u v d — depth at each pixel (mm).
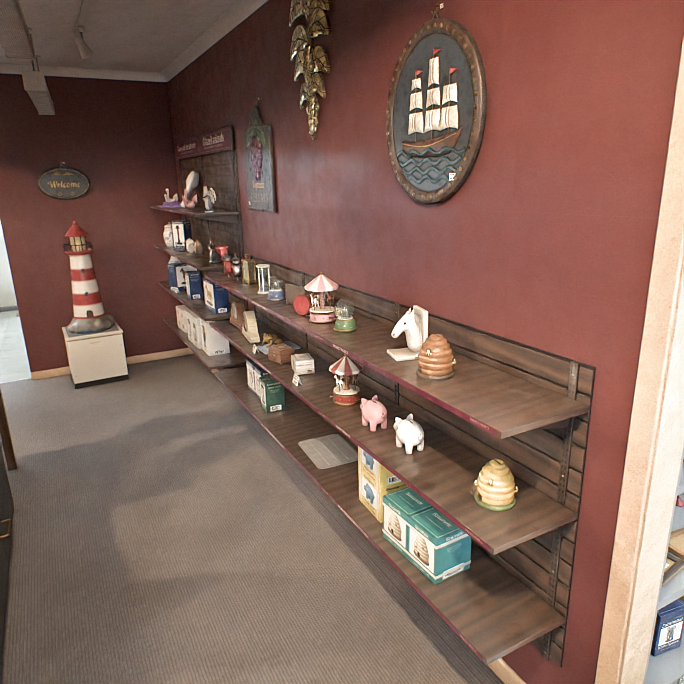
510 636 1548
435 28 1679
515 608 1647
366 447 1908
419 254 1987
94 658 2057
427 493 1621
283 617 2228
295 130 2745
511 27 1463
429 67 1736
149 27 3453
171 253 4438
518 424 1317
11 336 6525
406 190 1943
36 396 4640
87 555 2631
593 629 1538
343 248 2492
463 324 1828
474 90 1575
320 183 2594
